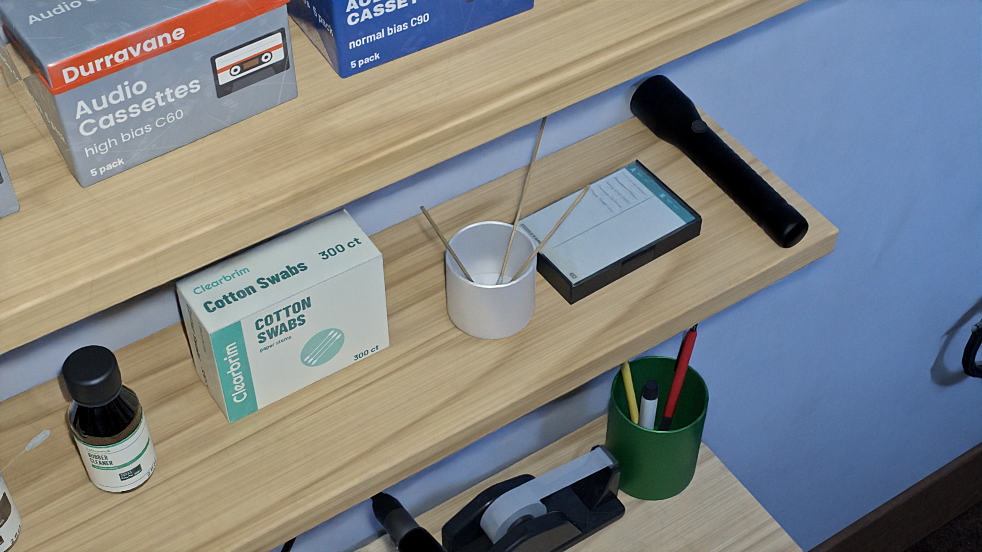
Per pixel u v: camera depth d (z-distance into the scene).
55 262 0.587
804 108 1.145
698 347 1.311
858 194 1.295
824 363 1.500
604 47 0.686
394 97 0.660
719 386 1.390
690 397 1.186
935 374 1.712
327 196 0.631
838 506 1.822
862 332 1.505
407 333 0.874
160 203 0.611
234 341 0.780
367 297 0.823
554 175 0.972
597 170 0.975
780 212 0.915
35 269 0.584
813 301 1.387
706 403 1.138
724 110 1.081
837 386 1.562
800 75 1.110
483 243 0.883
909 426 1.779
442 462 1.180
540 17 0.702
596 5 0.709
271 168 0.626
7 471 0.803
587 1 0.711
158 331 0.874
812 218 0.945
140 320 0.864
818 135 1.186
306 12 0.672
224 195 0.615
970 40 1.229
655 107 0.976
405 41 0.672
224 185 0.619
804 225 0.914
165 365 0.856
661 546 1.164
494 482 1.205
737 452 1.522
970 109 1.313
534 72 0.673
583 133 0.997
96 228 0.600
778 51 1.071
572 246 0.904
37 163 0.627
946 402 1.799
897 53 1.173
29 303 0.572
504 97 0.660
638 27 0.697
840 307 1.432
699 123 0.962
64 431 0.822
